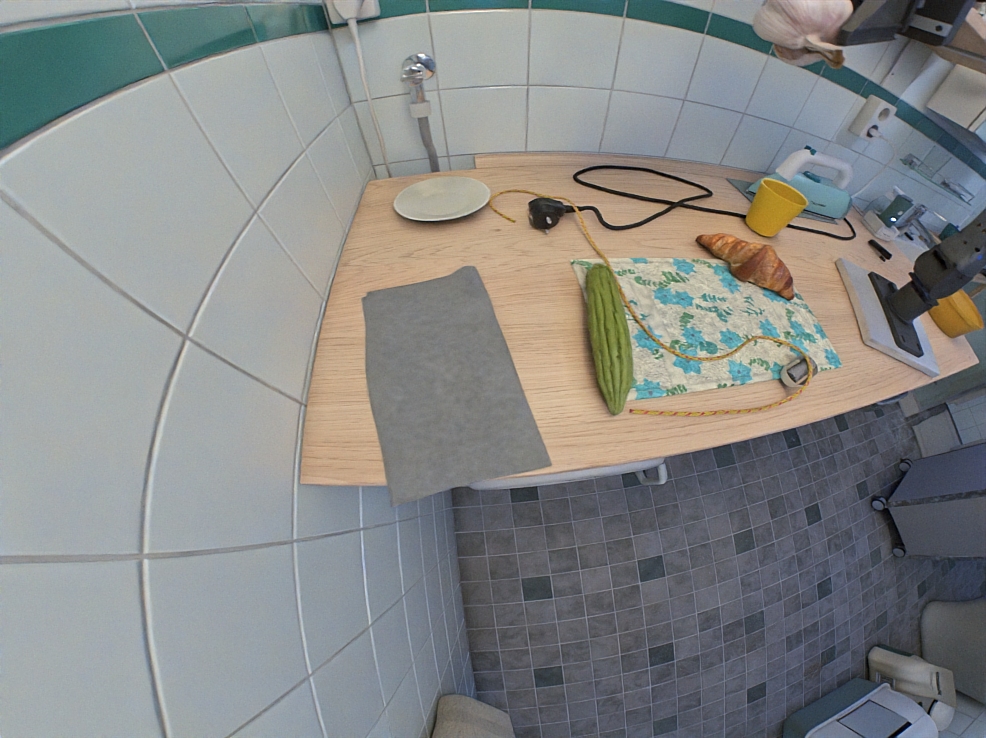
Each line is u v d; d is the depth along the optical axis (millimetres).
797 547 859
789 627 685
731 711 525
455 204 432
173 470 129
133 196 101
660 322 326
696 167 538
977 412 843
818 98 341
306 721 118
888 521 826
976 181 350
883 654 445
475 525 997
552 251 387
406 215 400
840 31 52
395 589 402
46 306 63
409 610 427
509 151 541
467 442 269
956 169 351
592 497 1037
